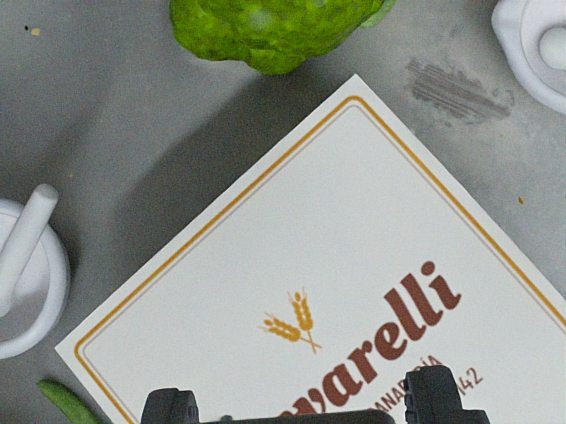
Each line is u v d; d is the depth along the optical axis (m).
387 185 0.468
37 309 0.587
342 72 0.592
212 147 0.601
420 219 0.464
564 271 0.554
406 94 0.583
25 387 0.605
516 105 0.570
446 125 0.577
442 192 0.463
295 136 0.479
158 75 0.613
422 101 0.581
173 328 0.479
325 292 0.468
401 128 0.470
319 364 0.464
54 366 0.603
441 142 0.576
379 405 0.457
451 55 0.581
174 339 0.478
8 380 0.608
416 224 0.464
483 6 0.581
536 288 0.450
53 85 0.626
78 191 0.614
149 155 0.608
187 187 0.601
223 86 0.604
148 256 0.600
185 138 0.605
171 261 0.483
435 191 0.464
